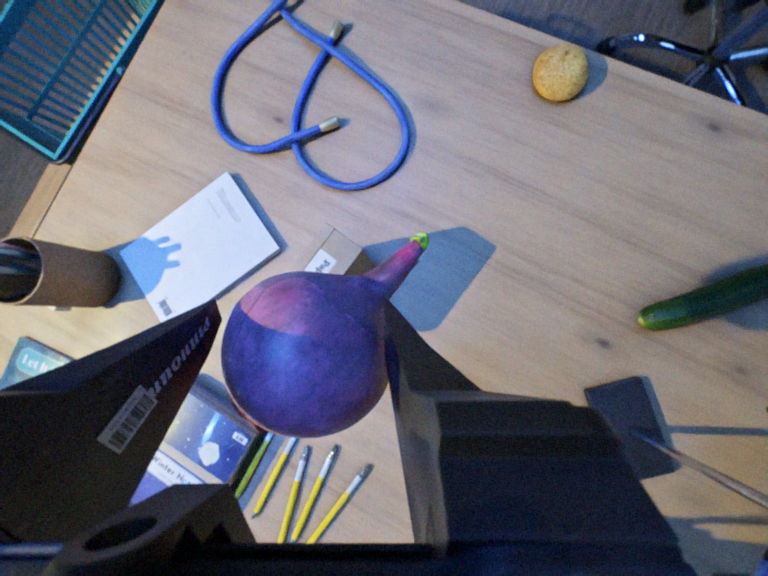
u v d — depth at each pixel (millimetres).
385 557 56
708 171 425
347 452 443
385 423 441
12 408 63
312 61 498
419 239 142
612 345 419
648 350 414
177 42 526
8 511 63
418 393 65
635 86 444
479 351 436
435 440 51
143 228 504
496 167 455
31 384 75
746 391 399
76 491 76
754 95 1136
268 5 514
